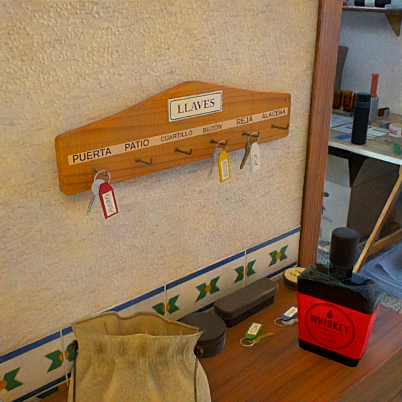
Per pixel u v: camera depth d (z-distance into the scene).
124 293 0.897
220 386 0.855
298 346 0.948
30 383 0.818
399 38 3.020
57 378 0.850
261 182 1.045
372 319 0.867
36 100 0.692
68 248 0.795
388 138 2.655
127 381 0.688
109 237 0.839
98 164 0.766
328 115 1.106
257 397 0.833
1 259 0.728
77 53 0.710
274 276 1.167
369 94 2.456
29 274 0.764
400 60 3.049
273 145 1.035
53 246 0.777
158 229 0.903
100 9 0.712
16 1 0.638
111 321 0.706
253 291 1.038
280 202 1.106
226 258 1.039
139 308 0.923
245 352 0.932
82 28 0.704
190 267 0.985
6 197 0.706
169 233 0.923
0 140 0.677
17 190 0.713
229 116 0.910
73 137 0.726
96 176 0.770
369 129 2.802
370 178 2.857
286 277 1.122
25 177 0.715
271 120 0.985
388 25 3.048
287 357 0.921
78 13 0.694
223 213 1.000
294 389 0.850
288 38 0.971
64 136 0.718
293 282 1.105
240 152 0.979
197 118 0.864
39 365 0.819
